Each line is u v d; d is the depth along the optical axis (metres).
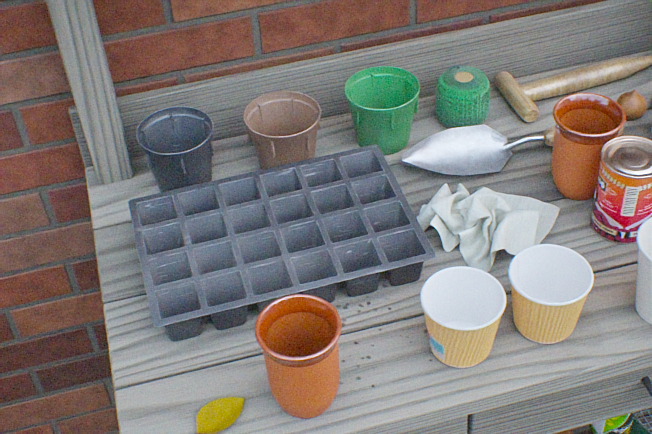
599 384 1.140
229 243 1.169
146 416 1.048
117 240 1.250
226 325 1.124
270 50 1.362
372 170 1.291
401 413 1.033
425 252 1.136
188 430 1.032
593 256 1.184
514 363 1.073
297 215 1.239
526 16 1.416
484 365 1.074
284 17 1.333
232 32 1.327
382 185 1.248
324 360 0.965
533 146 1.342
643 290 1.079
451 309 1.104
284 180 1.267
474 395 1.045
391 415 1.032
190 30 1.308
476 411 1.058
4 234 1.451
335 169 1.269
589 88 1.431
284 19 1.335
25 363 1.640
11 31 1.242
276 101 1.320
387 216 1.212
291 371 0.963
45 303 1.565
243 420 1.038
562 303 1.025
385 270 1.118
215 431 1.022
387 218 1.214
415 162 1.302
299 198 1.225
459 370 1.070
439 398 1.045
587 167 1.205
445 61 1.412
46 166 1.391
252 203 1.213
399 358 1.087
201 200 1.250
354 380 1.068
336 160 1.265
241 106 1.370
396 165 1.328
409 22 1.394
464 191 1.225
